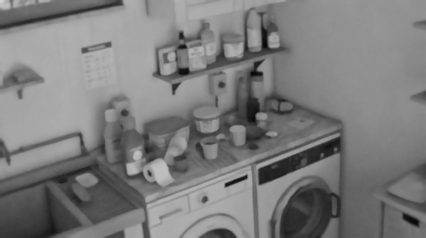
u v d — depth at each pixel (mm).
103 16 2920
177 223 2780
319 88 3343
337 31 3104
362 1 2900
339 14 3058
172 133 3064
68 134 2976
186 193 2763
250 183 2981
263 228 3100
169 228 2760
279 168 3045
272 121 3338
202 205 2835
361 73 3037
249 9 3434
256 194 3023
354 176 3282
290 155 3080
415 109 2793
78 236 2444
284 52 3409
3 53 2674
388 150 3013
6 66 2698
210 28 3311
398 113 2892
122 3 2981
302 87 3466
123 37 3015
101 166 3054
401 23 2730
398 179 2617
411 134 2854
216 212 2905
